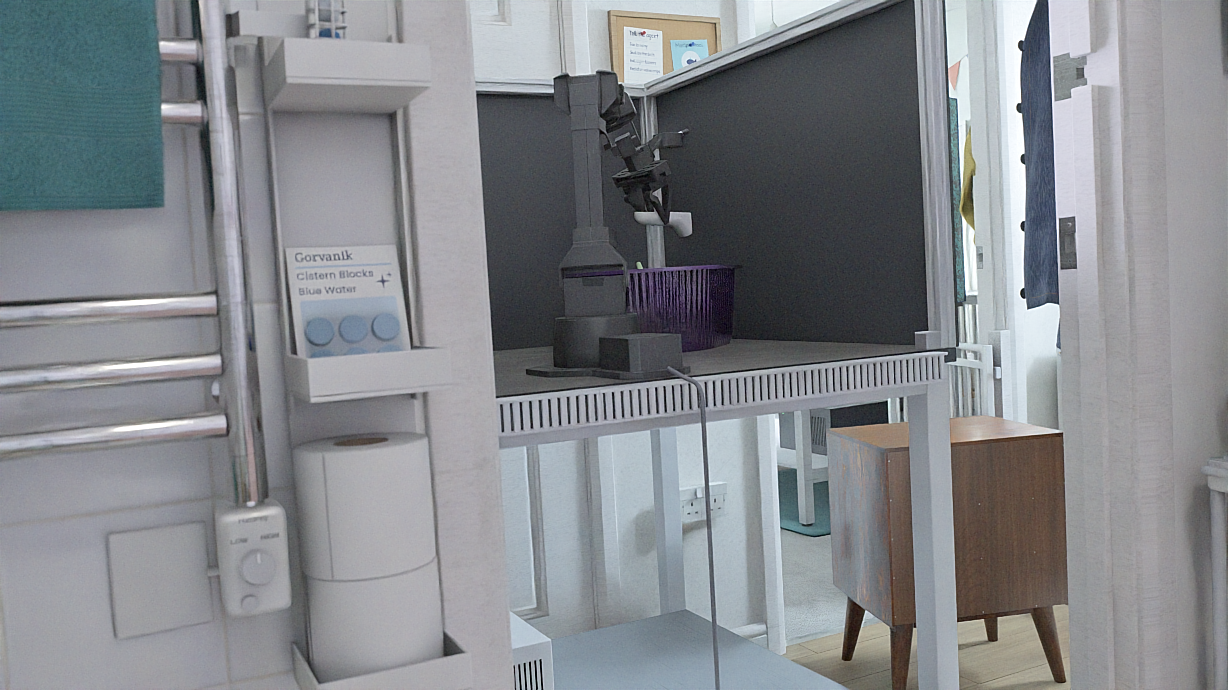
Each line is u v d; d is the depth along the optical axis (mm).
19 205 672
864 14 1713
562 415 1265
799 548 3766
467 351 904
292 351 849
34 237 768
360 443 839
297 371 787
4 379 696
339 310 848
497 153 2224
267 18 764
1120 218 1300
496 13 2341
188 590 813
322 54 742
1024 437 2358
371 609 776
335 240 861
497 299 2233
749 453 2670
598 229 1532
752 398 1392
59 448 712
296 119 845
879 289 1745
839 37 1785
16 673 770
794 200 1935
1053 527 2383
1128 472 1318
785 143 1945
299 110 839
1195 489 1373
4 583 765
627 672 2031
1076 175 1339
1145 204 1293
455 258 896
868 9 1681
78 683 789
